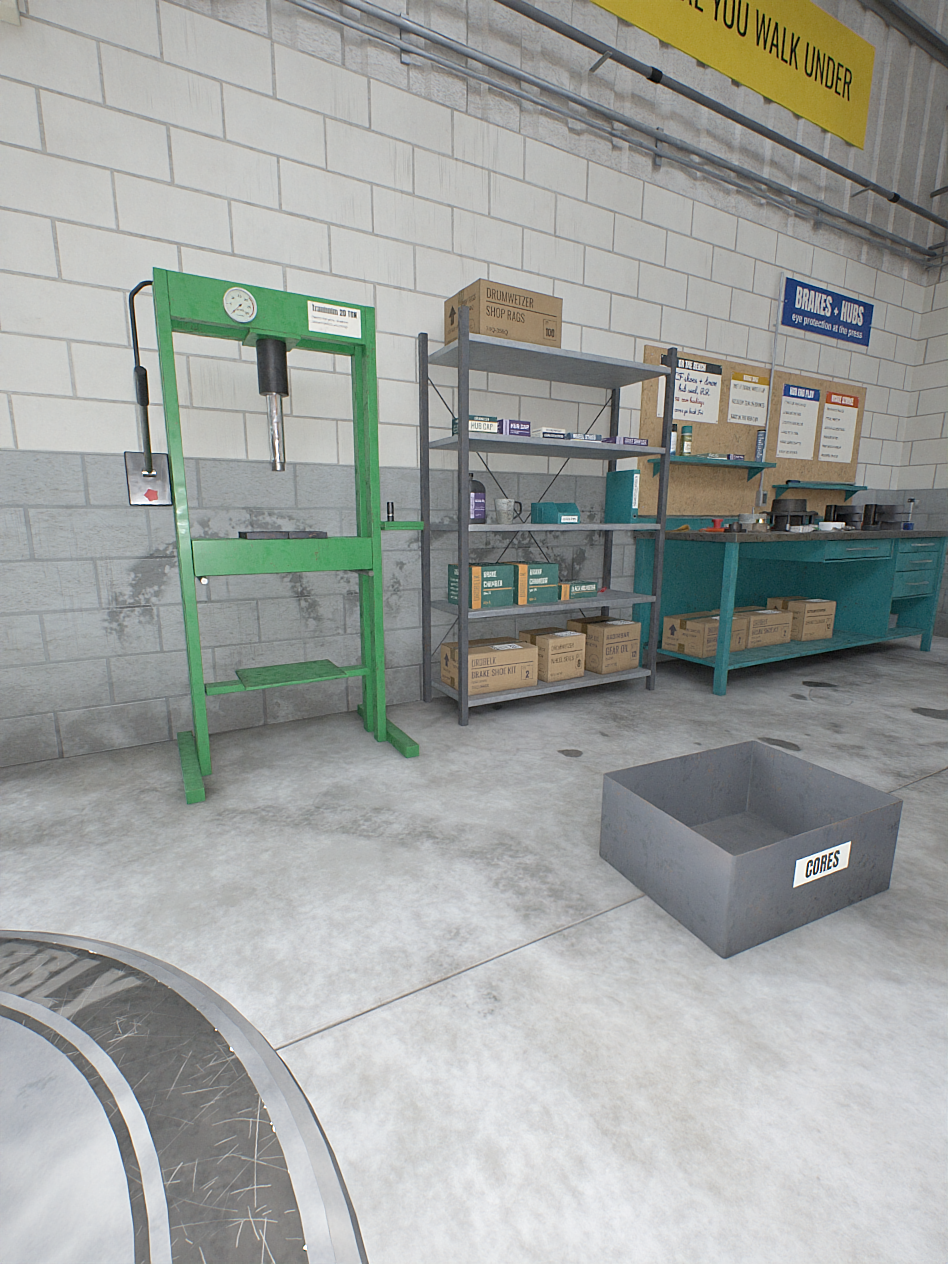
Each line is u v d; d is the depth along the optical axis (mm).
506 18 2742
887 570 3984
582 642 3152
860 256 4333
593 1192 856
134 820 1905
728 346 3811
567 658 3113
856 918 1444
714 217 3564
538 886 1567
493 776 2234
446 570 3098
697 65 3335
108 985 534
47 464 2202
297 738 2614
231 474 2514
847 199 4131
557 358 2731
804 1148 917
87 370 2210
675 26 3189
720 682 3235
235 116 2296
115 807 1990
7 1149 404
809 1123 955
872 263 4381
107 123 2114
